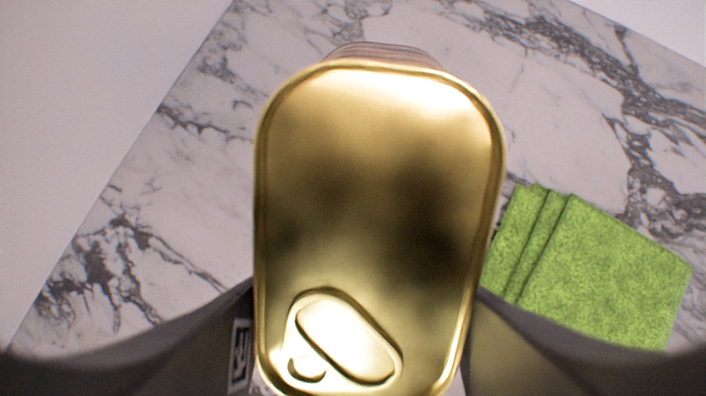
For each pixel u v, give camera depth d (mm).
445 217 111
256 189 108
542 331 86
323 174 108
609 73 412
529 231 363
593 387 61
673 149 391
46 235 340
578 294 342
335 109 102
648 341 331
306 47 419
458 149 104
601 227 356
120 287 361
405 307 122
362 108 102
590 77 410
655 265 347
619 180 383
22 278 333
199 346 89
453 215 111
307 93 101
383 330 125
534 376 79
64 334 350
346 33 423
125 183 385
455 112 101
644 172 385
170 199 381
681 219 373
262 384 341
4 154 271
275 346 130
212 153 392
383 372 131
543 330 86
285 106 103
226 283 362
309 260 118
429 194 109
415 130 103
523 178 384
